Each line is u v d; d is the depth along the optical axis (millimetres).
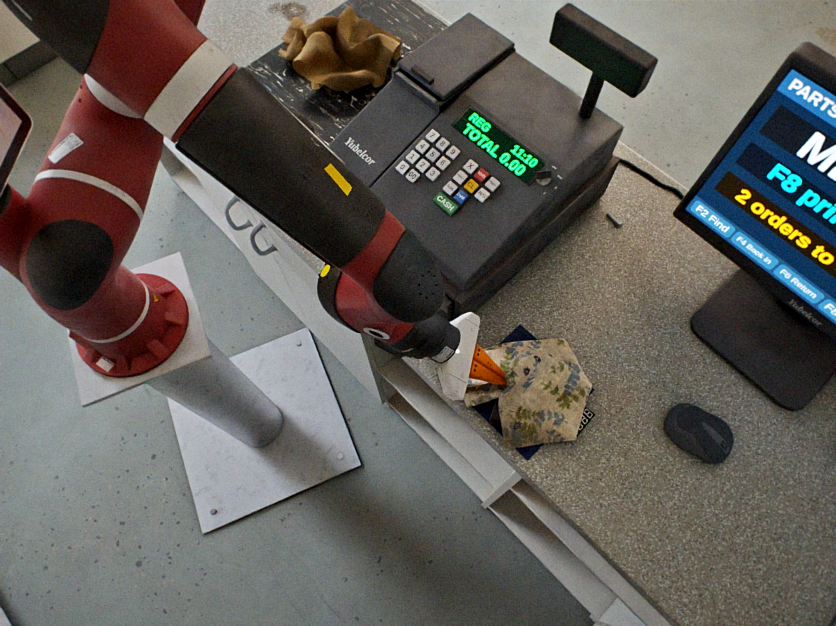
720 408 891
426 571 1643
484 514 1703
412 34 1234
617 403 898
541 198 841
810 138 684
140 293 942
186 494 1744
